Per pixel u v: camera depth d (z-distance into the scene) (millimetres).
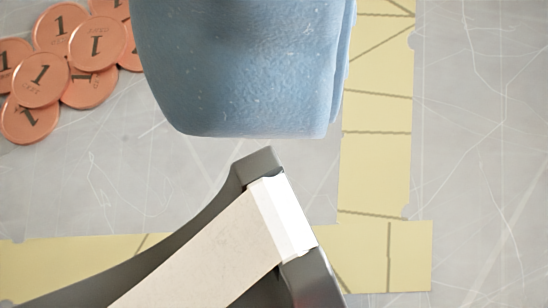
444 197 382
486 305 367
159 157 411
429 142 390
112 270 359
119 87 425
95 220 409
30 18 445
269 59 147
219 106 152
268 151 325
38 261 408
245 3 139
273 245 316
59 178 418
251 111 152
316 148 399
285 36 144
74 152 420
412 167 389
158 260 355
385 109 398
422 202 384
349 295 379
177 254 332
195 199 403
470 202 380
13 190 421
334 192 392
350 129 398
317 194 393
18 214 417
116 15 434
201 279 327
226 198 338
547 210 373
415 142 391
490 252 373
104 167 415
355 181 391
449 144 388
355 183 391
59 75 429
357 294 378
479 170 383
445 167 386
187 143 411
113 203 409
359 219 386
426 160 388
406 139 392
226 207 339
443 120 392
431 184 385
